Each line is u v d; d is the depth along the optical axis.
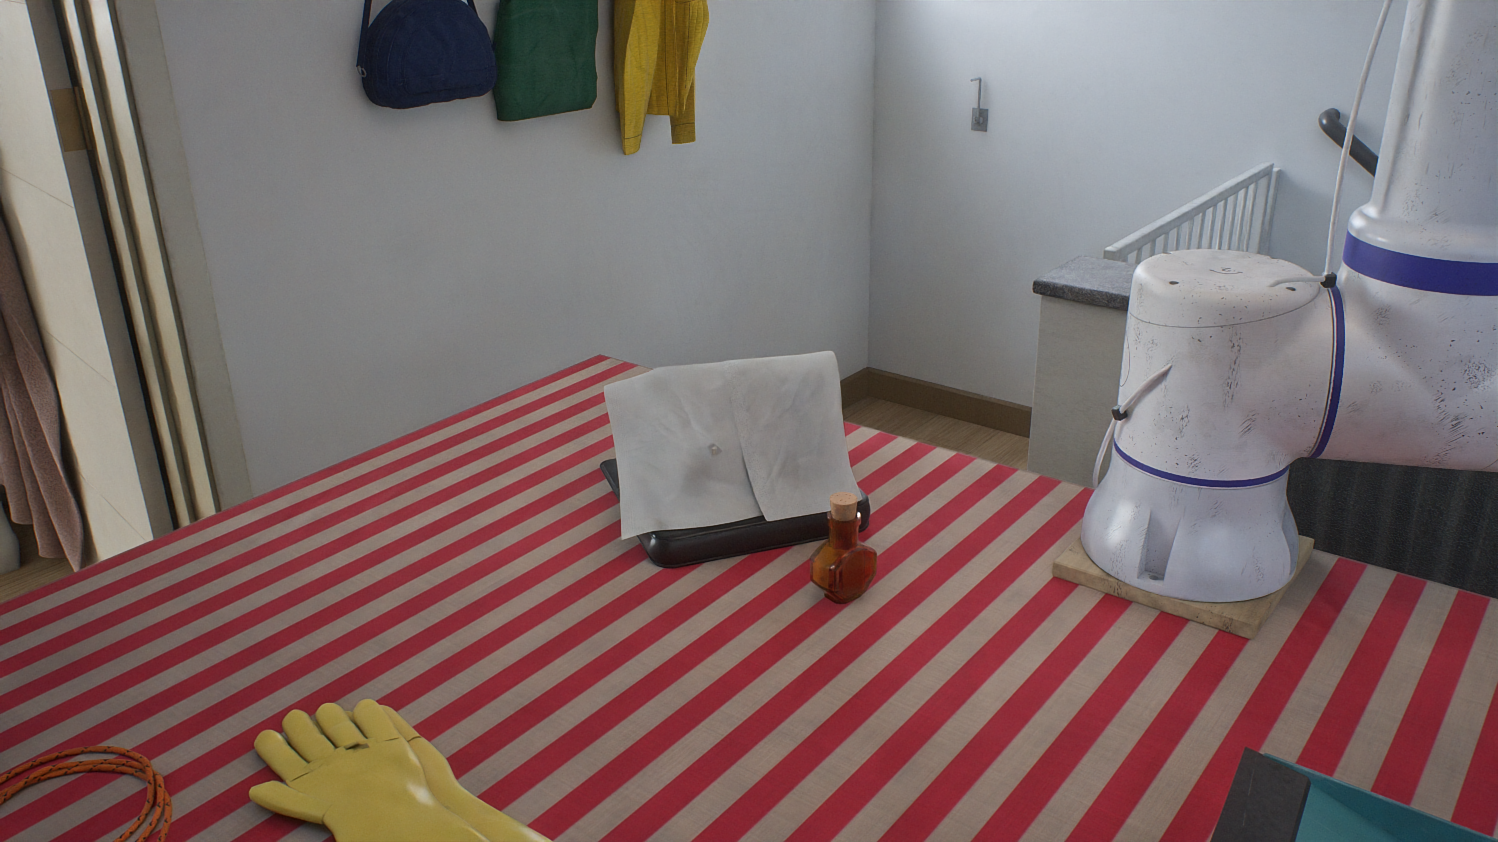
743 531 1.240
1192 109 2.763
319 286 2.068
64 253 2.000
